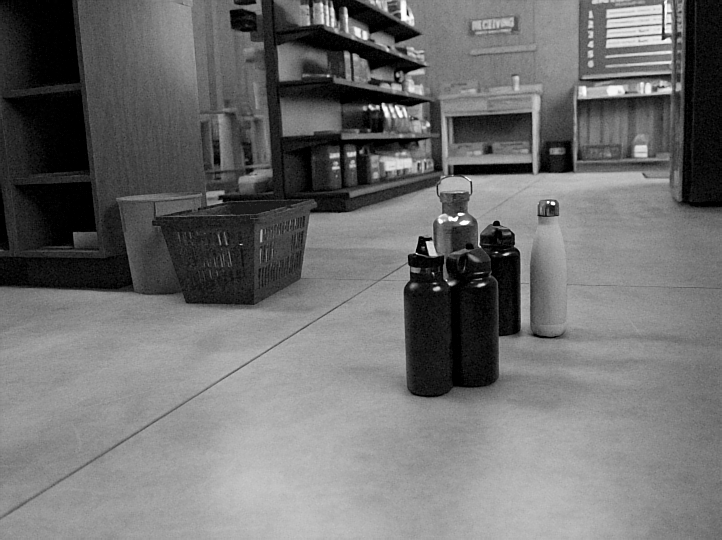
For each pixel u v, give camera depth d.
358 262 2.280
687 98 3.356
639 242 2.420
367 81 4.755
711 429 0.878
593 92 7.025
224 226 1.674
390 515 0.715
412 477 0.795
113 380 1.190
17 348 1.421
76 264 2.057
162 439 0.933
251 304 1.729
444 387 1.046
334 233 3.071
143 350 1.367
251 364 1.246
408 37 6.059
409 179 5.157
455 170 7.921
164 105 2.217
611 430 0.893
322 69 4.608
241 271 1.704
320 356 1.275
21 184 2.040
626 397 1.003
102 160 1.949
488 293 1.053
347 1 4.515
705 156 3.365
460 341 1.066
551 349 1.249
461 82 7.290
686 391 1.013
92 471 0.845
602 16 7.076
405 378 1.134
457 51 7.668
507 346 1.281
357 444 0.891
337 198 4.027
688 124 3.366
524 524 0.685
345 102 4.909
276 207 2.048
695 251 2.187
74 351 1.381
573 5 7.168
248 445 0.903
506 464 0.815
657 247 2.297
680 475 0.764
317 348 1.327
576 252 2.274
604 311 1.498
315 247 2.669
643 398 0.995
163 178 2.220
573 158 7.454
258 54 4.244
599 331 1.348
